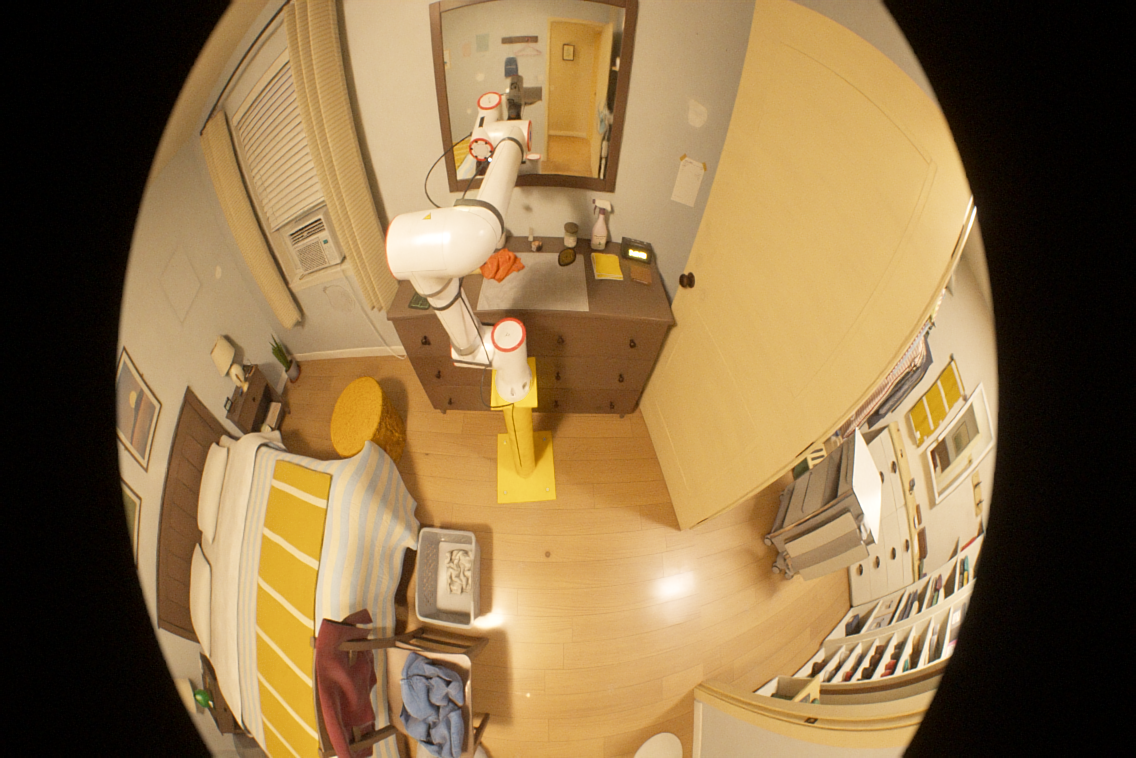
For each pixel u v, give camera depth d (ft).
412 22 1.604
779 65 1.017
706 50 1.909
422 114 2.663
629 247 4.063
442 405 5.282
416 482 5.029
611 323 3.749
